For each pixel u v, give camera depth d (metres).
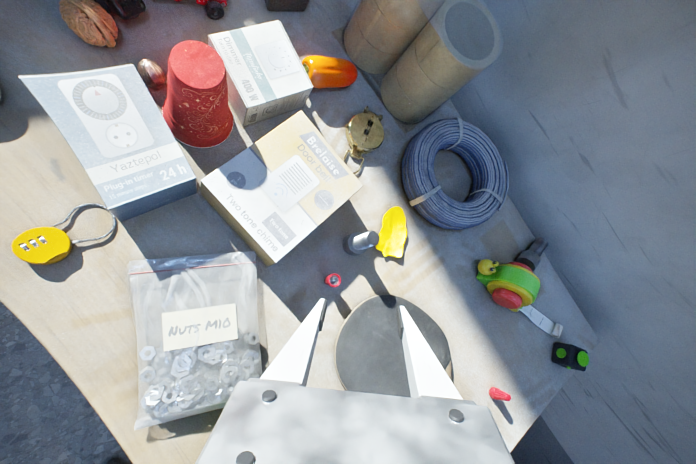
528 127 0.554
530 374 0.580
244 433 0.139
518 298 0.528
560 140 0.528
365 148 0.519
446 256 0.558
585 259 0.602
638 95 0.442
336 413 0.151
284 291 0.461
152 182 0.371
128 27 0.445
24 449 0.972
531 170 0.588
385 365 0.483
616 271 0.574
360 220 0.515
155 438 0.391
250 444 0.134
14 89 0.399
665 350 0.596
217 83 0.359
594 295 0.627
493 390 0.542
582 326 0.634
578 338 0.627
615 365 0.680
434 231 0.557
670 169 0.459
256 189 0.413
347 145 0.526
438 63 0.446
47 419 0.987
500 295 0.534
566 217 0.586
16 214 0.381
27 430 0.976
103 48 0.432
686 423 0.656
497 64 0.539
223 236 0.445
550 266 0.630
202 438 0.406
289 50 0.460
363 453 0.134
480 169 0.573
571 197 0.562
